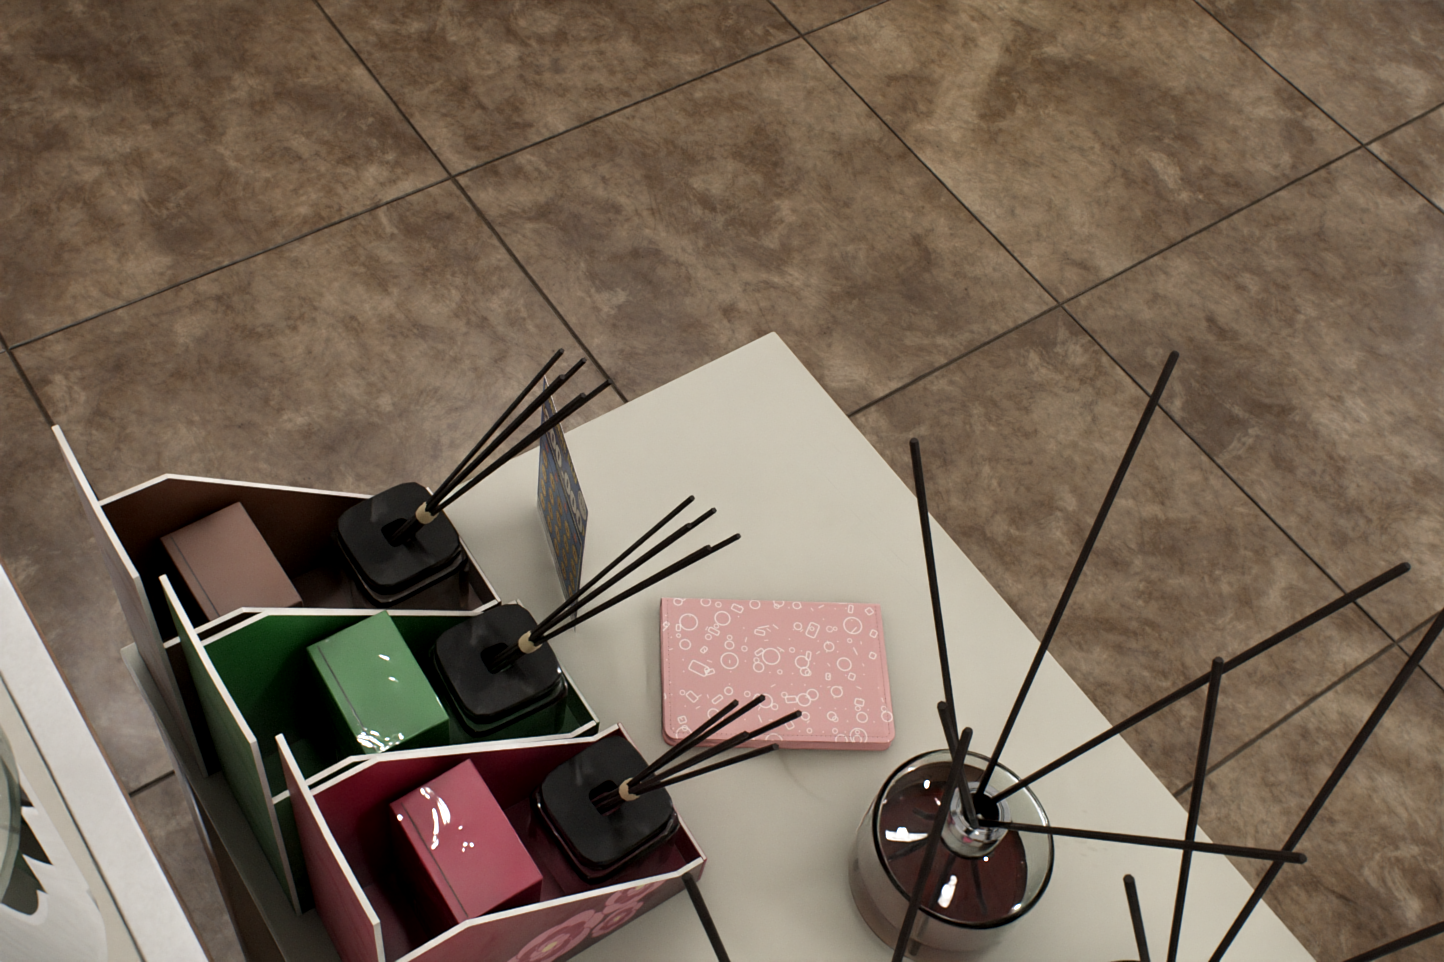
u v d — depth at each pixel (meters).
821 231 2.280
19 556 1.857
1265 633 1.990
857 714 1.005
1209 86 2.539
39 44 2.303
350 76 2.343
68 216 2.139
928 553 0.714
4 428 1.949
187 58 2.323
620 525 1.078
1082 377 2.185
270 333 2.071
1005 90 2.486
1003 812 0.865
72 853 0.658
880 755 1.005
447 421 2.027
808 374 1.168
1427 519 2.115
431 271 2.159
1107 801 1.006
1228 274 2.320
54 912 0.644
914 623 1.061
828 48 2.495
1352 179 2.456
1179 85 2.533
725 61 2.452
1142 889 0.977
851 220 2.299
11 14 2.328
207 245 2.139
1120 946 0.956
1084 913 0.964
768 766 0.993
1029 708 1.036
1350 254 2.368
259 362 2.044
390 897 0.918
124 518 0.875
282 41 2.365
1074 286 2.275
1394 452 2.171
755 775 0.988
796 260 2.245
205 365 2.032
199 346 2.048
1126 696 1.918
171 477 0.871
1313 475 2.134
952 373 2.163
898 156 2.381
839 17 2.537
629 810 0.881
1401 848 1.851
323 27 2.391
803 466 1.122
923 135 2.411
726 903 0.942
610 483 1.095
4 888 0.648
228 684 0.862
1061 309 2.249
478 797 0.831
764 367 1.167
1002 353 2.193
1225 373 2.216
